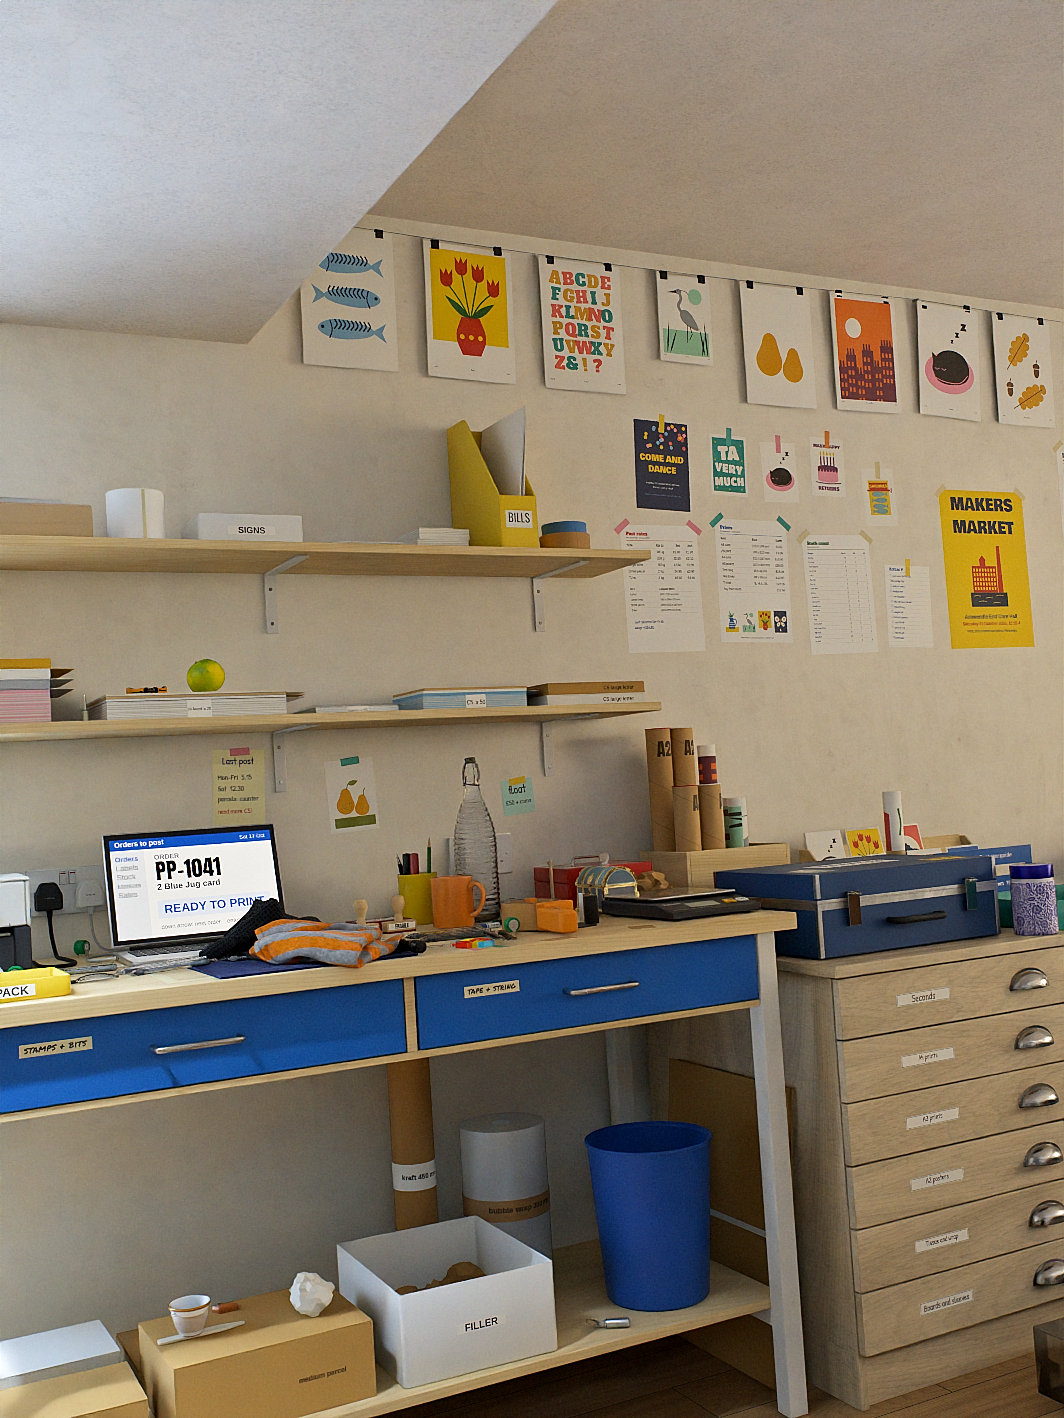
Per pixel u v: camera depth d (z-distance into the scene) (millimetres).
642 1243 2577
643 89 2581
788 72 2552
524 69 2482
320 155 2081
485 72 1871
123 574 2763
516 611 3147
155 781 2762
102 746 2721
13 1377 2251
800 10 2346
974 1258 2692
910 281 3696
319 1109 2862
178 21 1704
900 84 2623
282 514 2919
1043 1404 2556
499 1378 2358
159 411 2819
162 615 2792
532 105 2614
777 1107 2595
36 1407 2123
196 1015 2134
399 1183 2752
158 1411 2242
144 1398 2131
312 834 2897
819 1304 2672
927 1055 2675
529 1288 2414
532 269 3230
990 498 3823
